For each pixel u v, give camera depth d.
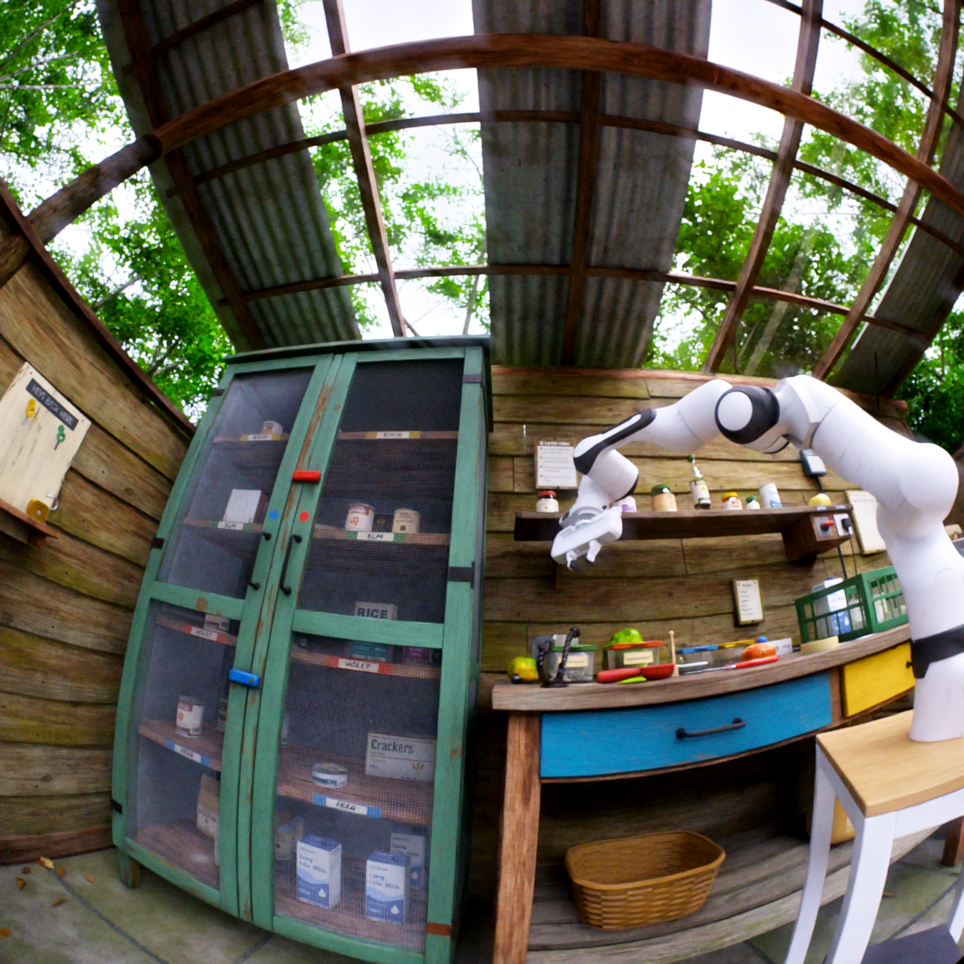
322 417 1.052
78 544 0.758
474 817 0.898
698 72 0.630
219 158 1.047
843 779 0.218
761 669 0.522
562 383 1.721
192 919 0.368
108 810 0.565
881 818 0.118
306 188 1.212
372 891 0.526
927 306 1.115
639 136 0.987
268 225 1.333
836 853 0.360
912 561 0.305
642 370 1.744
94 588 0.794
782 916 0.251
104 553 0.856
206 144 0.992
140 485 1.027
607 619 1.190
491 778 0.964
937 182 0.509
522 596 1.263
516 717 0.574
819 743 0.365
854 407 0.412
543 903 0.543
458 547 0.830
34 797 0.341
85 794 0.516
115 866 0.408
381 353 1.164
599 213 1.258
